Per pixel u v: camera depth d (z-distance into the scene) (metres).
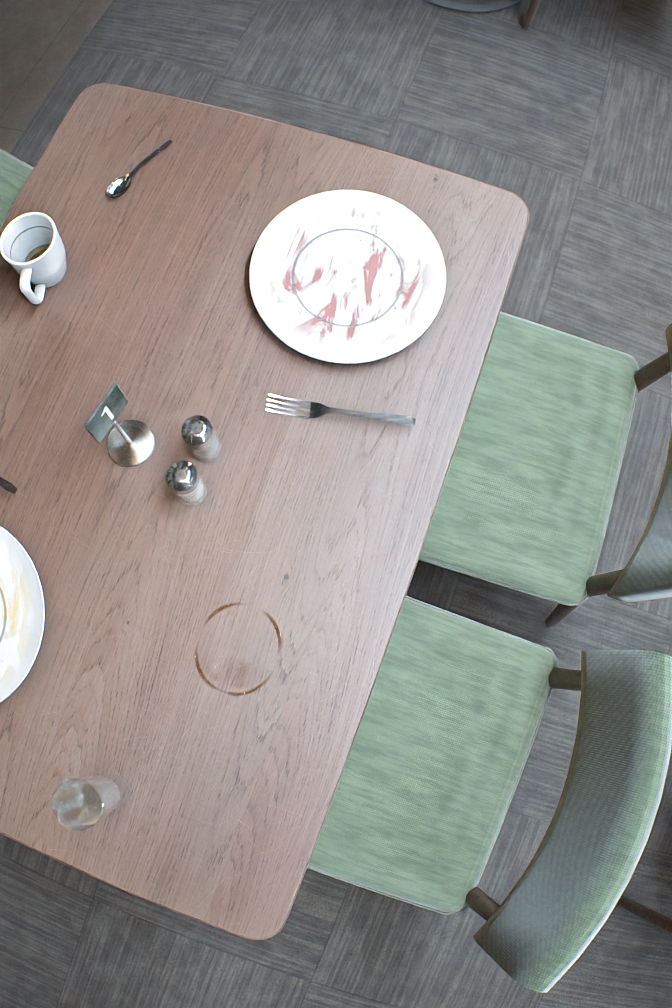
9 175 1.544
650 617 1.810
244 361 1.158
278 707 1.052
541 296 1.986
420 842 1.263
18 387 1.150
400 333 1.146
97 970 1.625
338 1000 1.616
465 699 1.314
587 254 2.014
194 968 1.632
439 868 1.255
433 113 2.110
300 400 1.144
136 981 1.621
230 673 1.062
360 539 1.102
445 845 1.263
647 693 1.005
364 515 1.109
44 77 2.154
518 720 1.311
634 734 1.012
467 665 1.329
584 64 2.163
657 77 2.159
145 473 1.122
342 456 1.127
